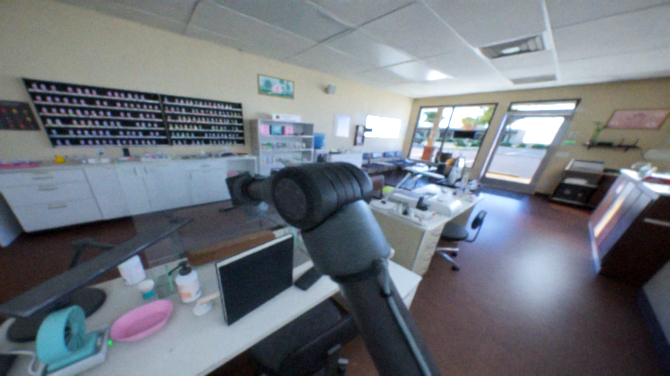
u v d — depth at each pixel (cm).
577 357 108.5
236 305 55.5
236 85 283.0
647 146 314.9
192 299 63.0
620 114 326.8
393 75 352.0
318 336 57.4
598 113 343.0
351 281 21.8
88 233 201.8
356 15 174.4
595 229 234.0
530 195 417.2
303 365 54.2
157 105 239.1
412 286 111.1
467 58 258.1
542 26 176.9
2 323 53.7
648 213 153.1
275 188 26.5
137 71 219.5
